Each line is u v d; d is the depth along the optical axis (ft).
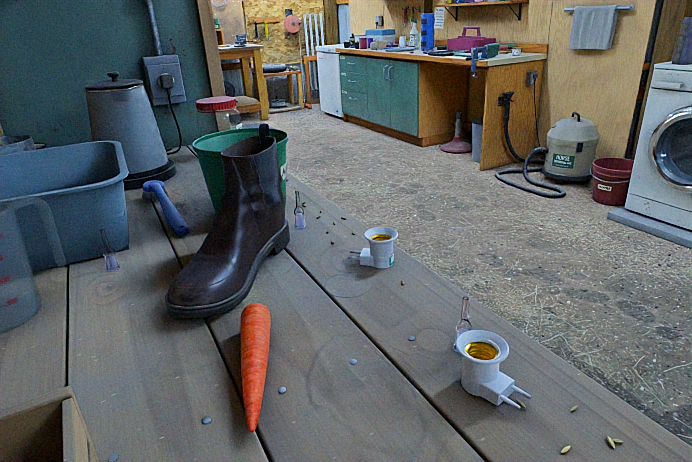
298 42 22.190
